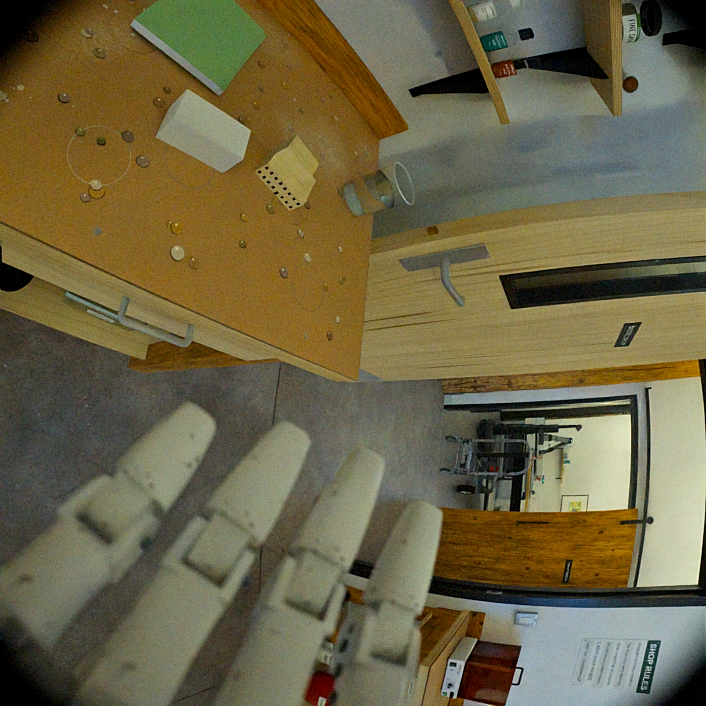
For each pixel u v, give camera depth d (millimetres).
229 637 1117
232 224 360
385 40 470
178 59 253
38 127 155
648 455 2292
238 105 358
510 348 1239
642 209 426
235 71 335
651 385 2485
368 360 1597
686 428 2144
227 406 1365
